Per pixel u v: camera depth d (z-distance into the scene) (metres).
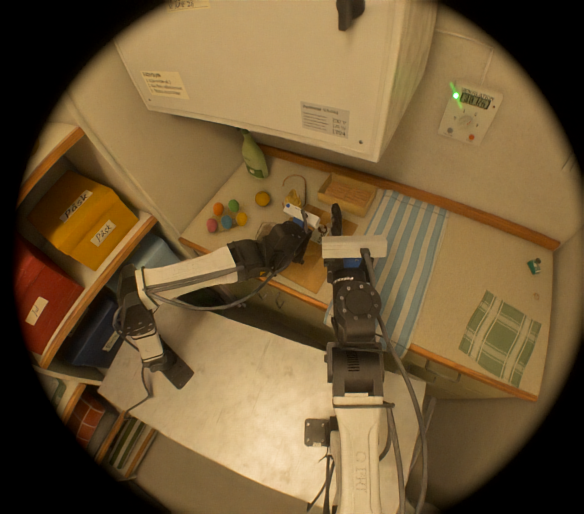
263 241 0.537
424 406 1.325
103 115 0.531
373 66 0.297
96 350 0.808
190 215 0.939
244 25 0.319
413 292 0.748
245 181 1.038
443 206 0.881
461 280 0.757
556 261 0.753
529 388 0.586
